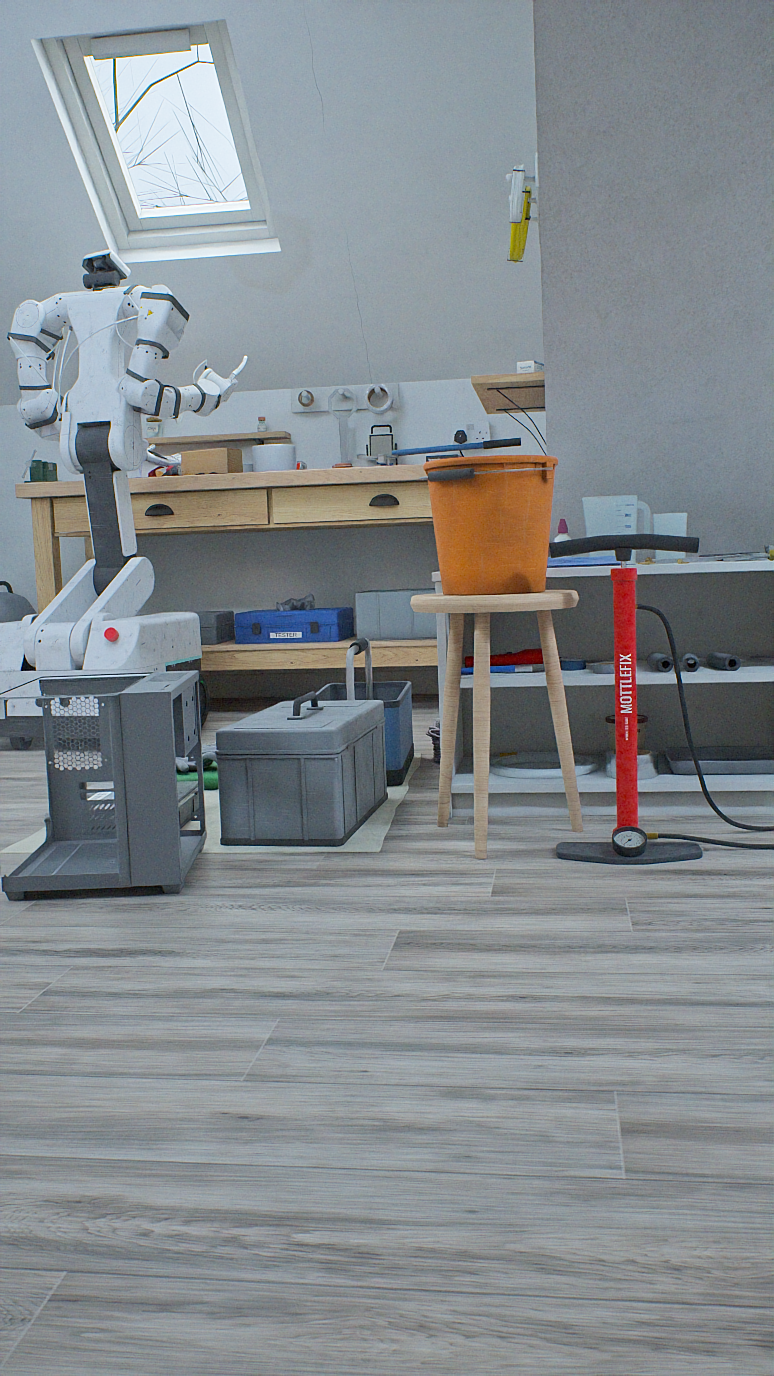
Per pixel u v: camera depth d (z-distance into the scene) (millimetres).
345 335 4423
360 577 4702
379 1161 1064
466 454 4593
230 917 1818
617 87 1974
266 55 3557
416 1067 1258
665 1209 969
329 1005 1443
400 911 1818
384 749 2653
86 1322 849
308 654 4200
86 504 4241
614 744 2615
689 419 2577
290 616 4272
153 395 3712
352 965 1583
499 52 3506
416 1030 1357
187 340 4489
